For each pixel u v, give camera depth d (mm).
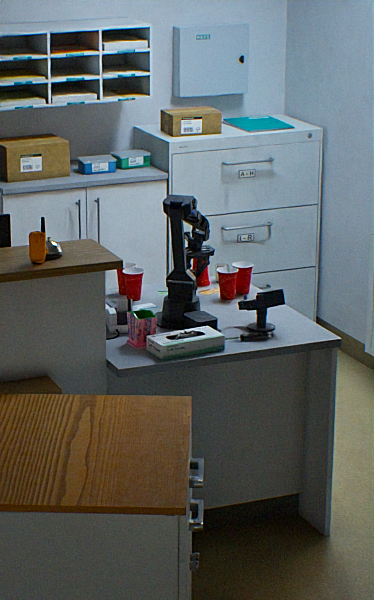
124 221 6652
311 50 6930
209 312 5200
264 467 5196
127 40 6610
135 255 6721
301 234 6992
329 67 6787
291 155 6849
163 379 4954
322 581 4836
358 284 6777
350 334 6906
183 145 6649
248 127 6860
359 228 6705
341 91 6709
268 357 5067
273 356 5073
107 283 6715
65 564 3654
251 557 5006
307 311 7130
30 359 4666
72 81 6845
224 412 5073
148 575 3643
